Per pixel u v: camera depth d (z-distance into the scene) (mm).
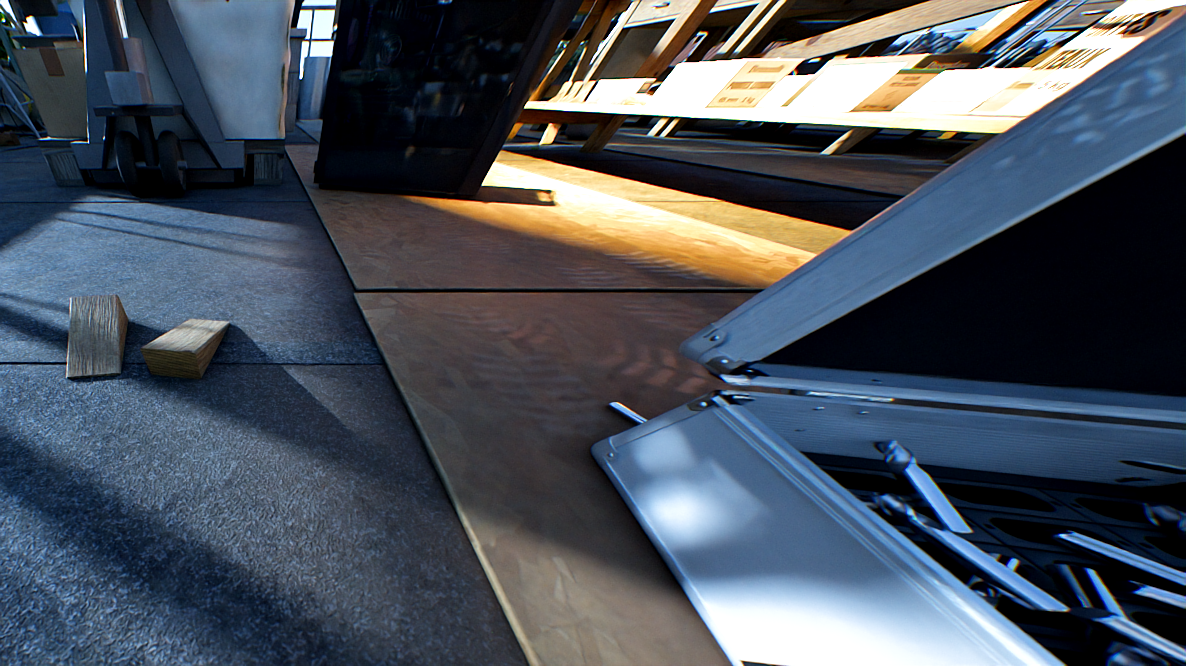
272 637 192
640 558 216
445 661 184
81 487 267
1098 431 181
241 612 202
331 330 442
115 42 689
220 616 200
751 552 173
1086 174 113
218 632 194
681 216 803
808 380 194
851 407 194
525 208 863
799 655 151
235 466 281
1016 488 211
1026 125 124
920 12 888
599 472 264
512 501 246
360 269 572
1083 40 494
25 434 308
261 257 640
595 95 1181
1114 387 186
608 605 196
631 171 1306
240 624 197
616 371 359
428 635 193
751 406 207
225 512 250
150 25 782
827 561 149
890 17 930
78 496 261
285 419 321
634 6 2427
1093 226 135
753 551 172
